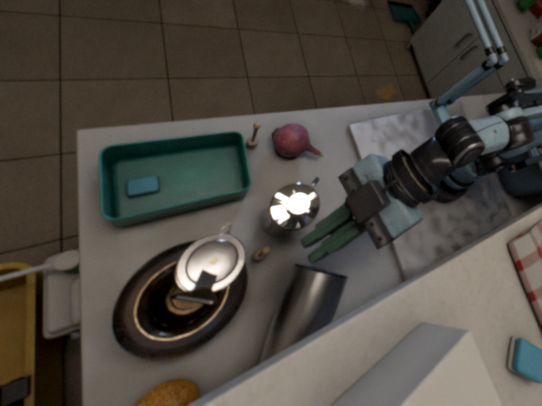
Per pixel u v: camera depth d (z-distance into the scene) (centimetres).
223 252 40.8
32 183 98.9
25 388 63.7
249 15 167.4
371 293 63.8
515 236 37.5
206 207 53.9
